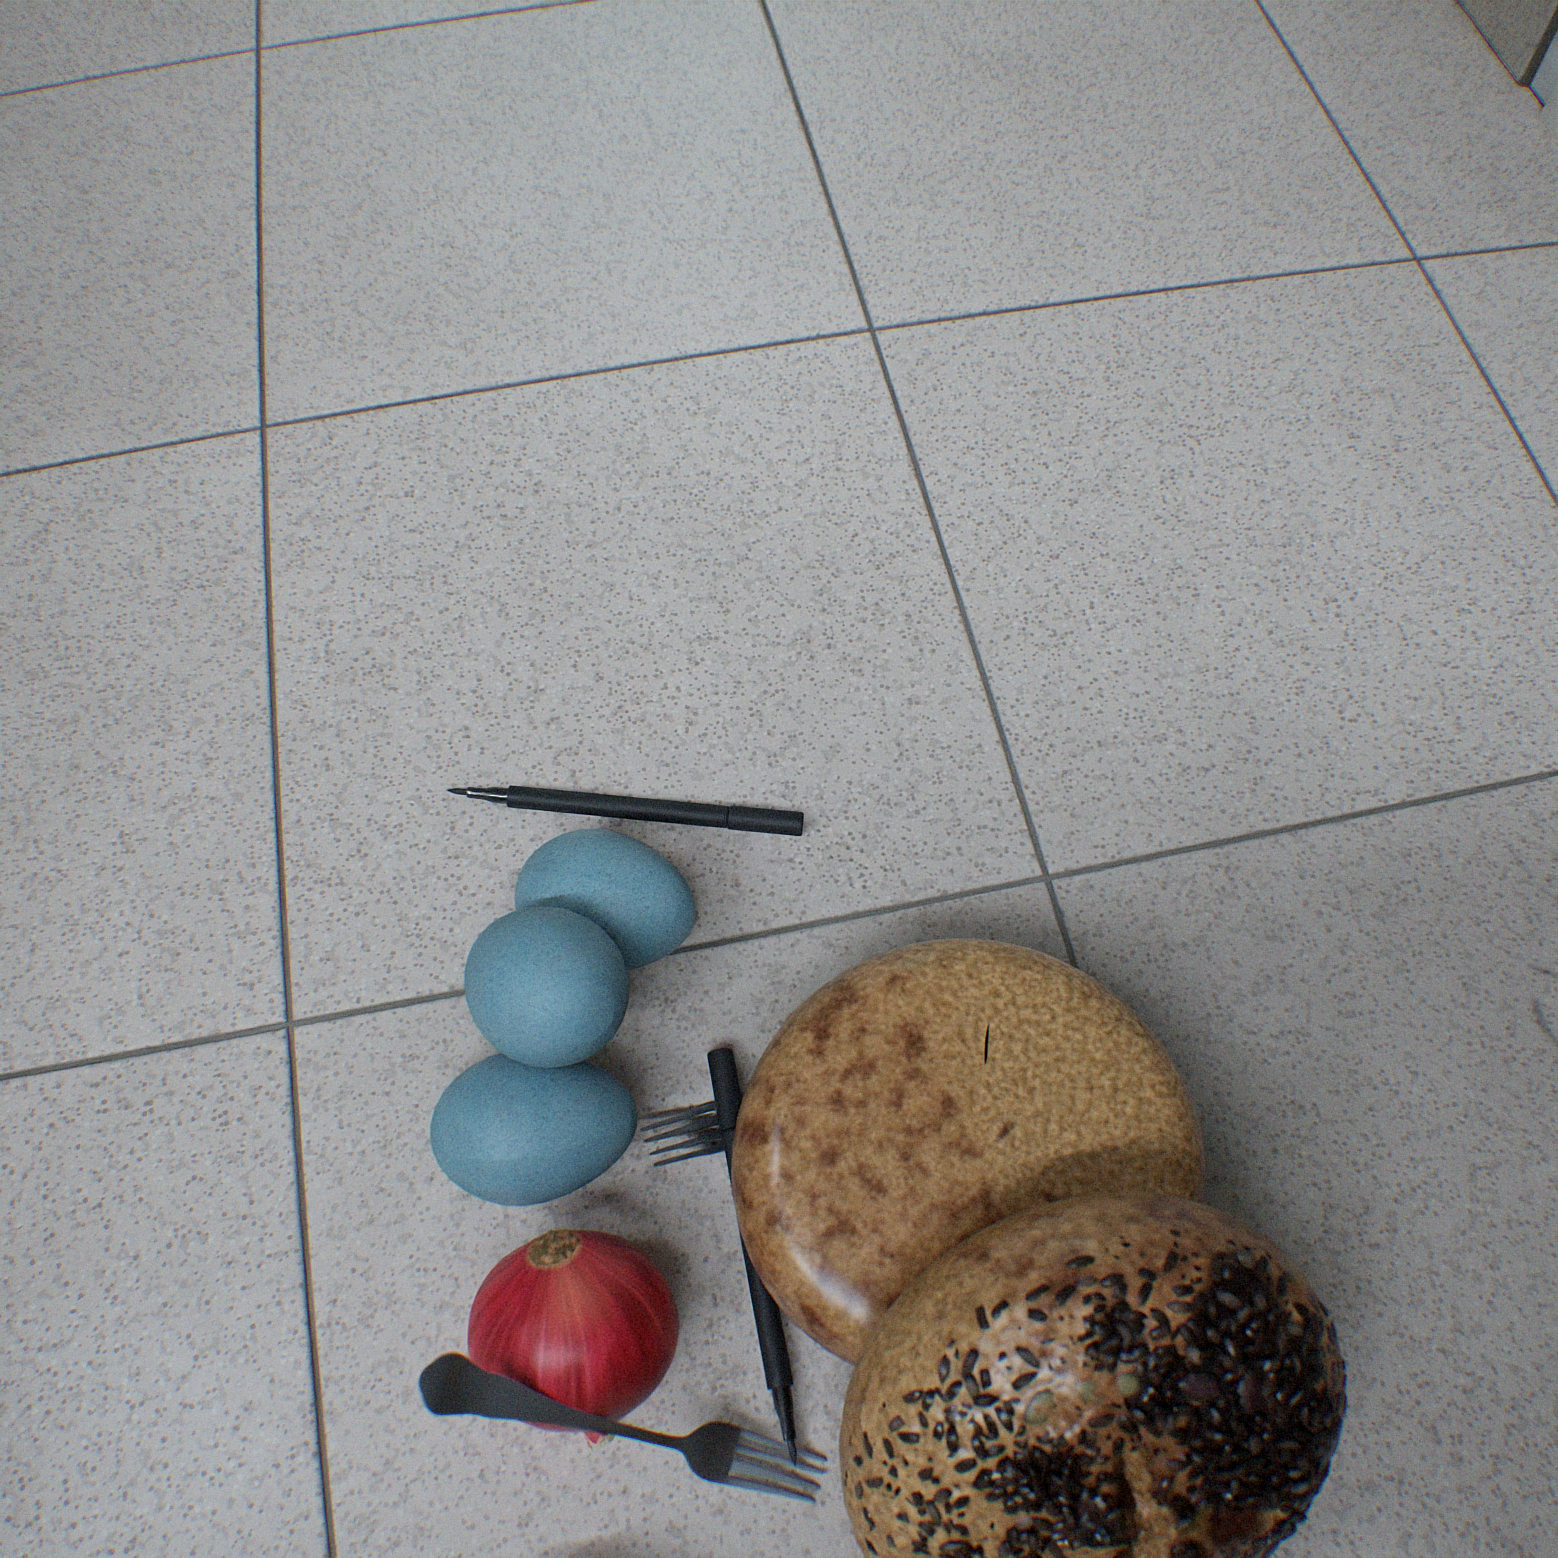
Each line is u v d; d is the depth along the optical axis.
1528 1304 0.536
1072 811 0.633
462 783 0.636
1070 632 0.677
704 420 0.734
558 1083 0.520
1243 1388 0.405
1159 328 0.769
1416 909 0.613
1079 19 0.897
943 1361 0.408
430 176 0.819
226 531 0.698
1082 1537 0.403
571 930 0.509
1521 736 0.654
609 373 0.748
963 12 0.898
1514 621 0.684
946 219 0.806
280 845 0.623
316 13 0.893
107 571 0.687
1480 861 0.624
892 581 0.689
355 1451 0.508
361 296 0.773
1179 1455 0.402
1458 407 0.748
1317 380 0.754
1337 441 0.735
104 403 0.737
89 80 0.863
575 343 0.758
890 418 0.736
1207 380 0.752
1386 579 0.694
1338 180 0.830
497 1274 0.485
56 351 0.754
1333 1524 0.500
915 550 0.697
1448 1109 0.572
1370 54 0.889
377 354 0.753
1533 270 0.799
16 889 0.608
